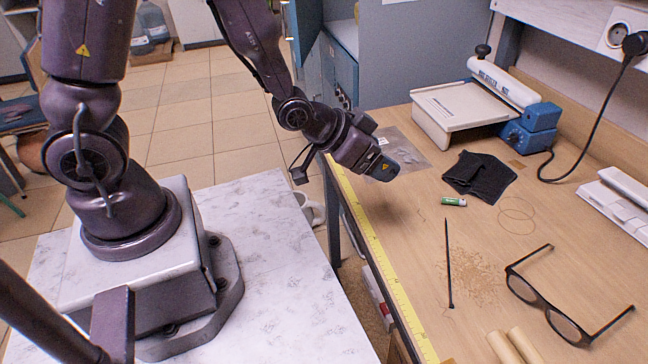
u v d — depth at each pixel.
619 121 0.768
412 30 1.021
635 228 0.621
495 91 0.901
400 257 0.627
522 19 0.826
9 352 0.547
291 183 2.140
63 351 0.285
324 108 0.481
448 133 0.824
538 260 0.606
